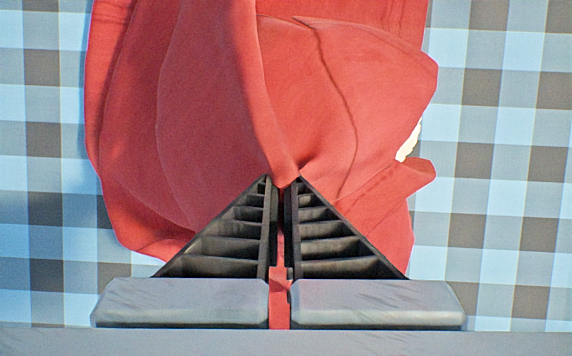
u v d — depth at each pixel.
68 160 0.268
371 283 0.088
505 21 0.251
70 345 0.069
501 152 0.260
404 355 0.068
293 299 0.085
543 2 0.249
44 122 0.266
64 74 0.262
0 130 0.267
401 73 0.196
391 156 0.191
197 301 0.083
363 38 0.201
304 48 0.188
